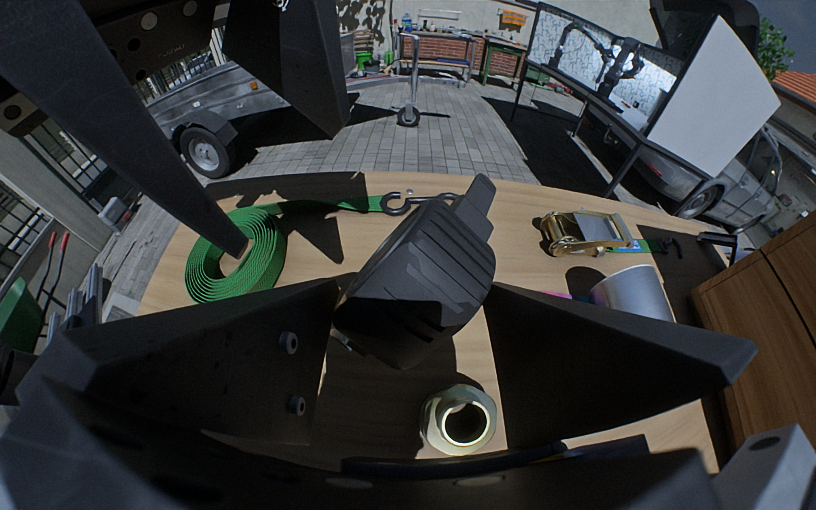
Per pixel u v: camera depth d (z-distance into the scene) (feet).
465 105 7.549
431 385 0.492
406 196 0.849
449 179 0.917
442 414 0.376
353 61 5.807
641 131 2.028
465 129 6.244
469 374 0.507
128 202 4.151
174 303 0.546
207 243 0.603
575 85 3.283
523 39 10.600
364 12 9.850
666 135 1.791
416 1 9.244
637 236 0.800
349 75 5.174
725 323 0.337
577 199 0.909
